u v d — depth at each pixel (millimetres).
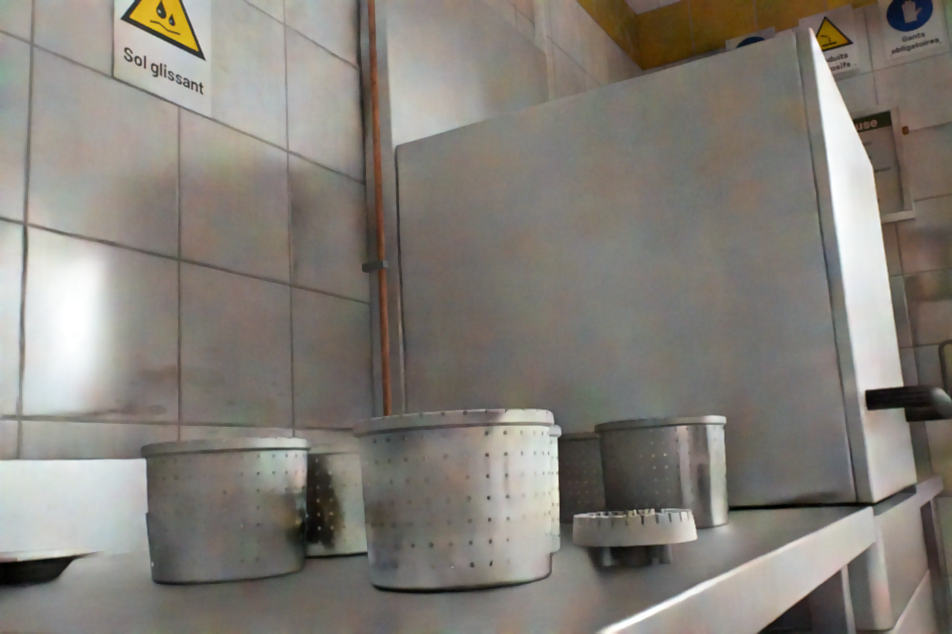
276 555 584
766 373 1086
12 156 910
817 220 1079
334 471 730
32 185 925
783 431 1068
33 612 466
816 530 705
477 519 455
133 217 1033
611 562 531
